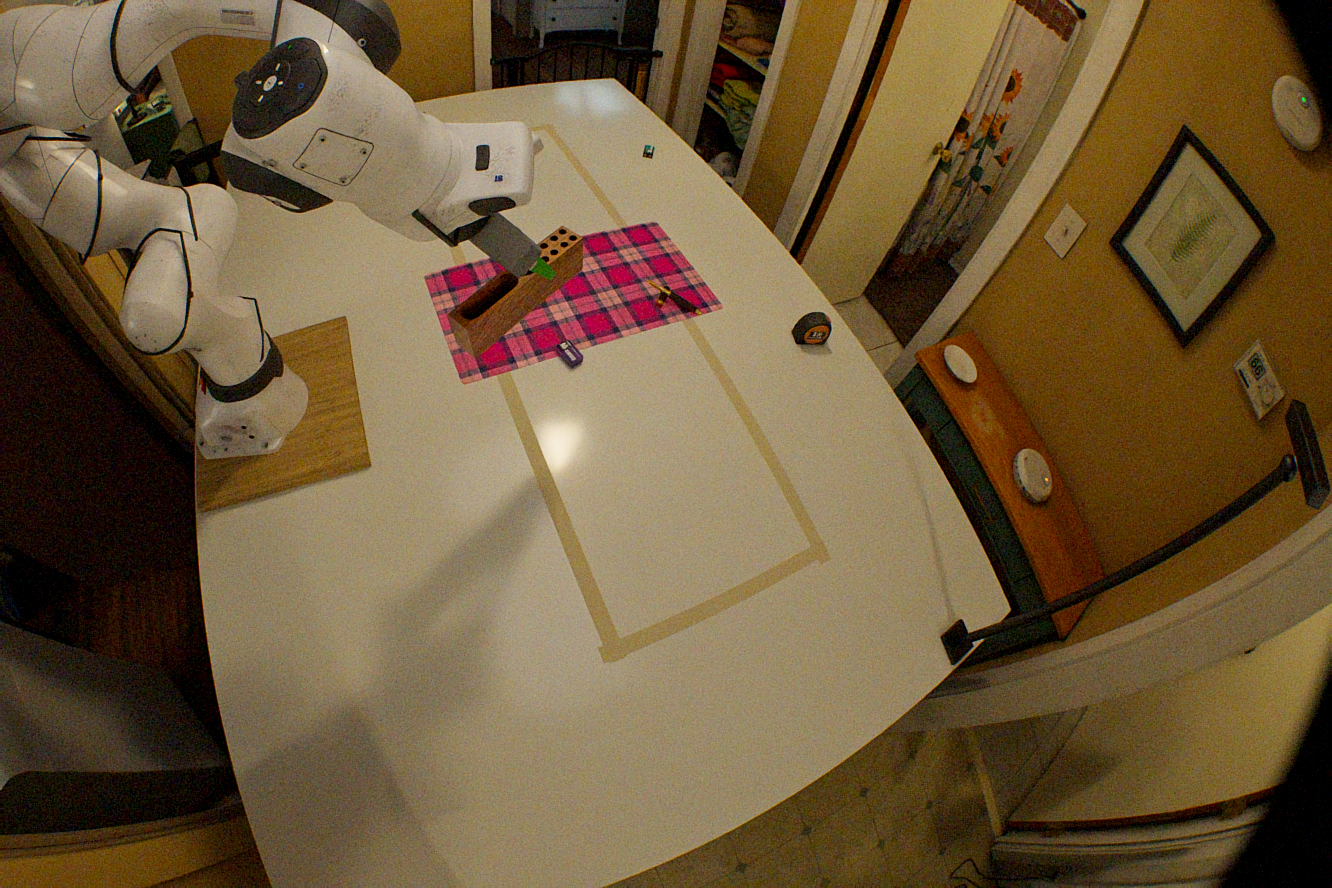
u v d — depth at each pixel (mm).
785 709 587
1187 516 430
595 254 1046
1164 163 366
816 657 627
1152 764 441
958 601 656
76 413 744
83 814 521
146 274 442
